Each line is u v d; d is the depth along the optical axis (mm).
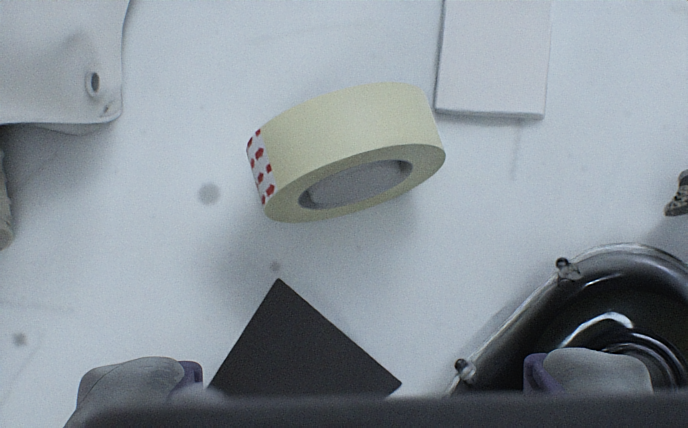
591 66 370
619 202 359
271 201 334
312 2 389
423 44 380
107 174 386
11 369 376
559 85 371
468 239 364
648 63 368
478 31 373
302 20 388
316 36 386
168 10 397
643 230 356
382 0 386
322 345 360
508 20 373
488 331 357
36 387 374
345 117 321
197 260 375
